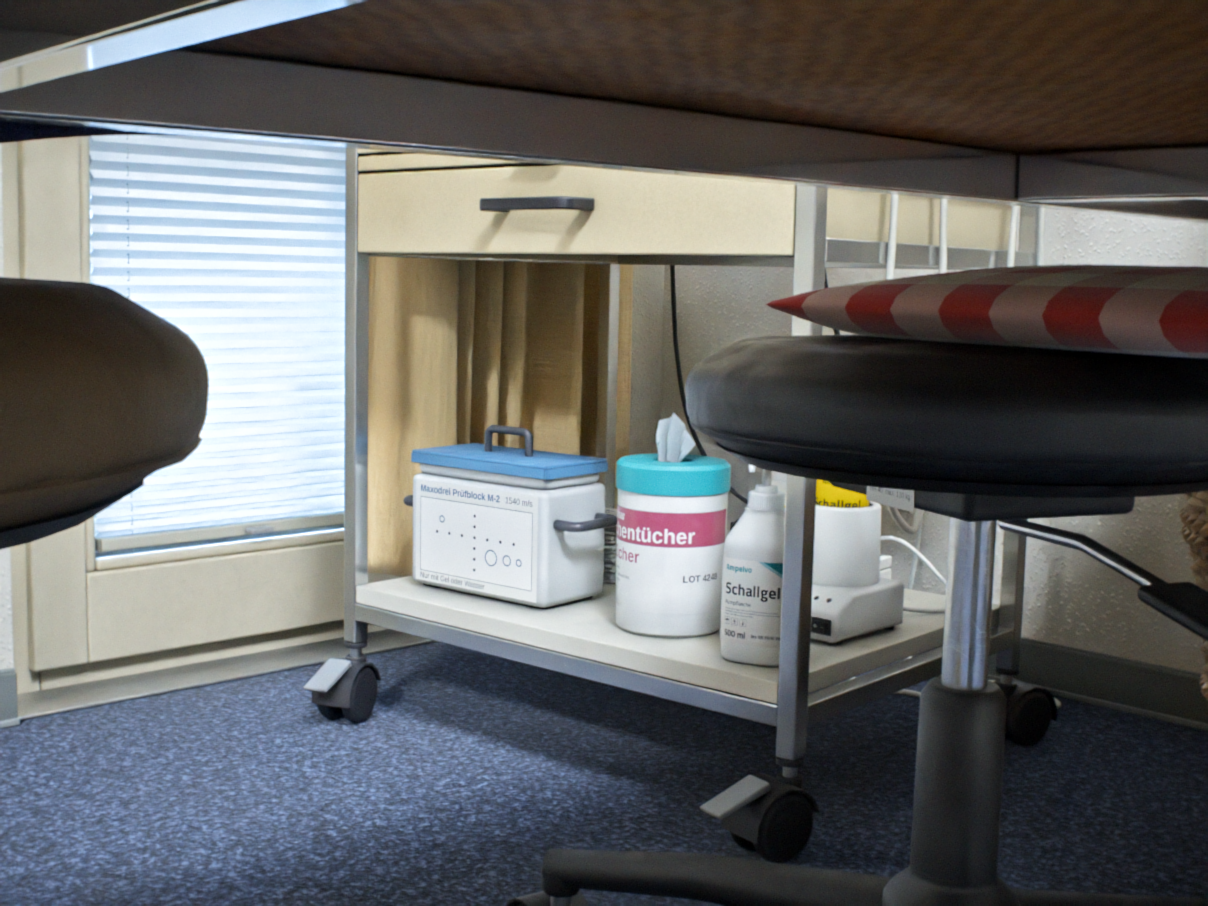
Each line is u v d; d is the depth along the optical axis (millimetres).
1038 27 548
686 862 1010
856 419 746
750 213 1287
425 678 1872
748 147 869
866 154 938
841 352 782
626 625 1477
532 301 1980
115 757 1535
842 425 751
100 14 397
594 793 1466
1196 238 1694
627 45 618
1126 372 738
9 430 334
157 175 1803
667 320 2299
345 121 694
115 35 393
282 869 1258
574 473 1575
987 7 512
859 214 1336
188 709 1712
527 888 1232
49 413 345
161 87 634
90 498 386
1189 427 727
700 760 1574
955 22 543
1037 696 1632
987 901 897
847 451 753
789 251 1264
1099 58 616
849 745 1635
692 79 718
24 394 338
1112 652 1804
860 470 768
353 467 1660
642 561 1455
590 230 1407
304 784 1471
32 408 340
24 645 1746
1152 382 735
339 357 2009
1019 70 658
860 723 1719
